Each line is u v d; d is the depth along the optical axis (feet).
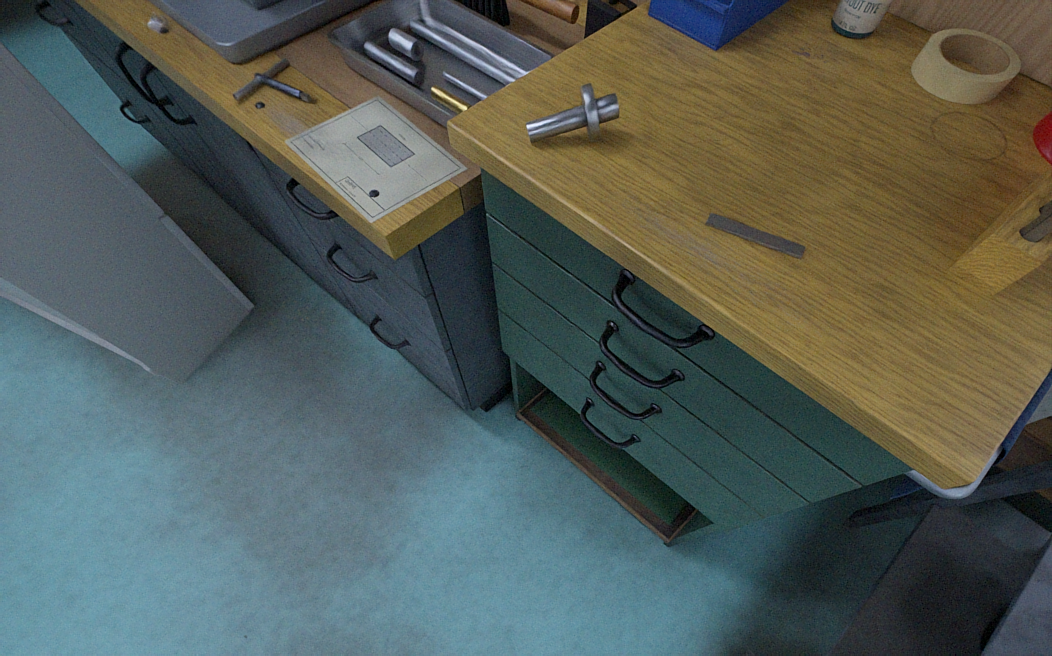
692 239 1.404
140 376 4.511
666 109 1.619
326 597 3.813
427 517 4.075
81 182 3.106
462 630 3.747
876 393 1.224
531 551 3.990
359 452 4.280
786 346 1.271
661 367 1.916
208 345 4.555
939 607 3.038
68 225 3.150
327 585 3.848
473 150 1.577
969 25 1.739
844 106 1.648
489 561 3.951
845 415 1.274
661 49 1.743
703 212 1.445
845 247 1.407
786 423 1.620
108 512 4.023
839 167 1.534
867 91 1.682
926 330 1.302
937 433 1.186
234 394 4.465
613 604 3.848
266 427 4.348
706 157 1.536
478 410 4.466
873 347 1.277
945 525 3.240
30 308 4.666
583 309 2.013
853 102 1.657
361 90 2.204
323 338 4.719
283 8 2.410
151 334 4.001
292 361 4.612
